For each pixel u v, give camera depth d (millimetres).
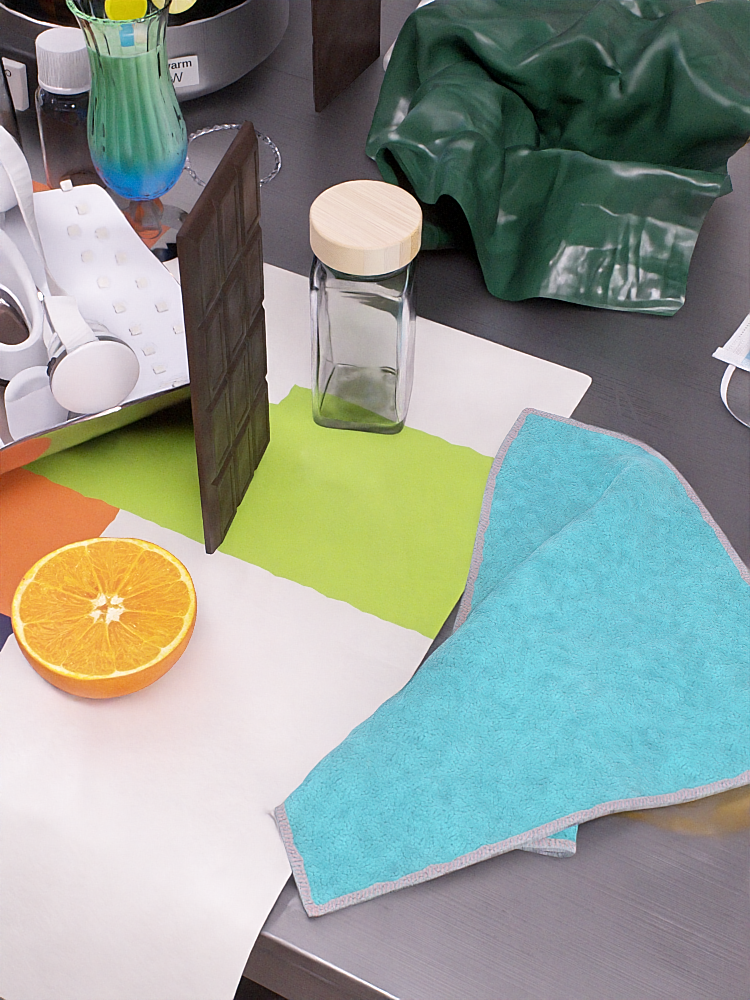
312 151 855
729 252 800
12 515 664
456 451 694
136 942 545
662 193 745
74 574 599
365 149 850
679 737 588
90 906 551
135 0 694
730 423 712
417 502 672
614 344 749
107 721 589
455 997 519
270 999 1245
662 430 708
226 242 560
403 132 769
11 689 598
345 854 549
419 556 651
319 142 862
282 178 838
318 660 612
